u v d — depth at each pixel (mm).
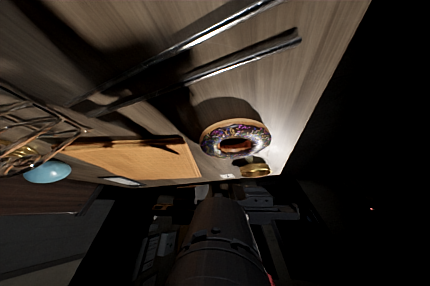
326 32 76
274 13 68
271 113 140
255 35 77
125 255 1421
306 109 136
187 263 56
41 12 66
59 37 76
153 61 85
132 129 162
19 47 80
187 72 97
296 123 158
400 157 1120
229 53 85
